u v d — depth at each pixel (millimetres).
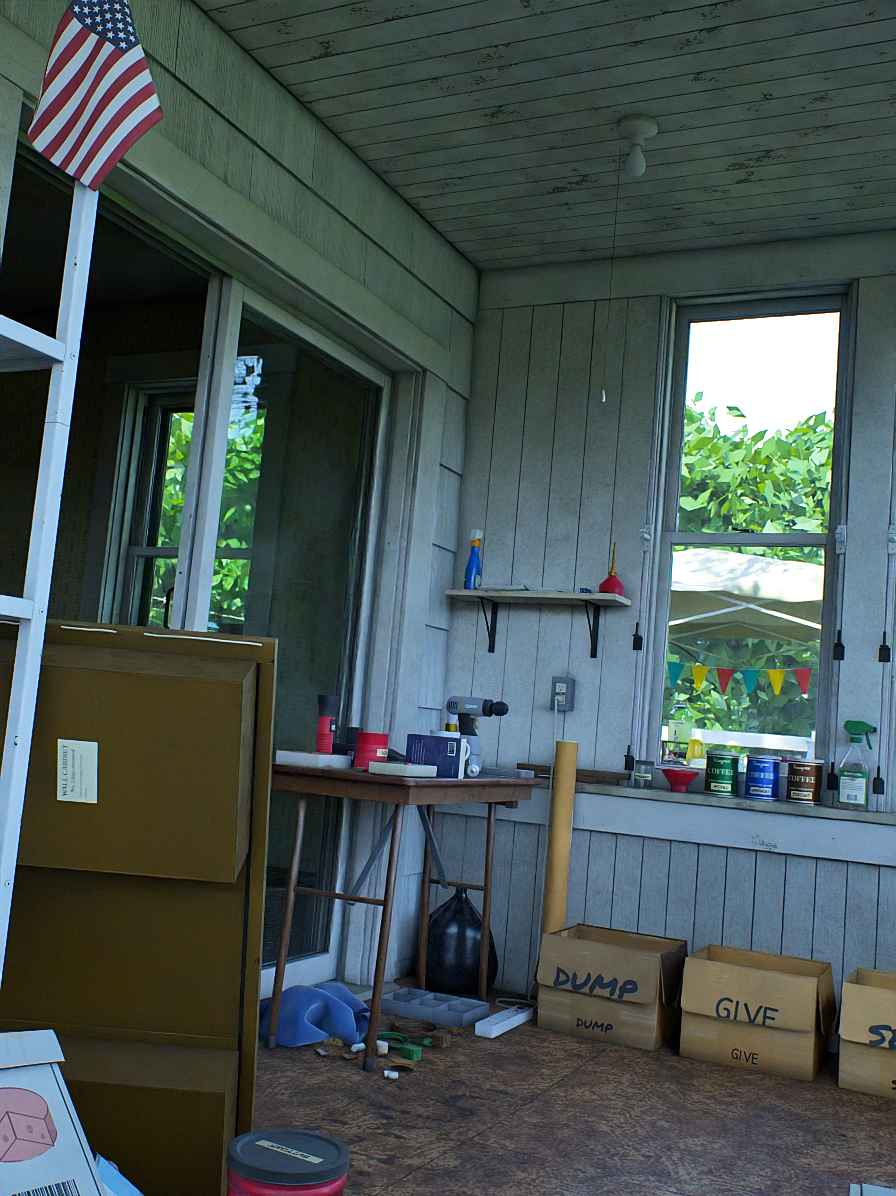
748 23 2778
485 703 3492
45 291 5034
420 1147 2402
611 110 3211
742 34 2823
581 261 4237
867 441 3724
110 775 1643
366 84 3186
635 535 4012
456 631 4251
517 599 4062
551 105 3212
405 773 2923
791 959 3478
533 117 3282
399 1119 2562
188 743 1629
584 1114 2705
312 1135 1654
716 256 4022
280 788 3095
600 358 4155
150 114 1652
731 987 3253
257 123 3130
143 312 5035
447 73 3099
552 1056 3176
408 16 2869
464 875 4057
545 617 4111
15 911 1810
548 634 4098
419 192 3802
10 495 5225
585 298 4211
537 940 3914
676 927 3725
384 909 2961
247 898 1797
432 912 3914
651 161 3472
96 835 1664
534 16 2822
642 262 4135
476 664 4200
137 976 1831
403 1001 3573
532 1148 2452
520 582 4171
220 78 2985
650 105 3169
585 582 4066
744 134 3276
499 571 4211
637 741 3931
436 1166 2305
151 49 2748
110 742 1631
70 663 1624
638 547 4002
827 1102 2967
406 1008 3464
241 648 1706
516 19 2841
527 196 3767
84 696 1617
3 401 5323
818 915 3549
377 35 2955
